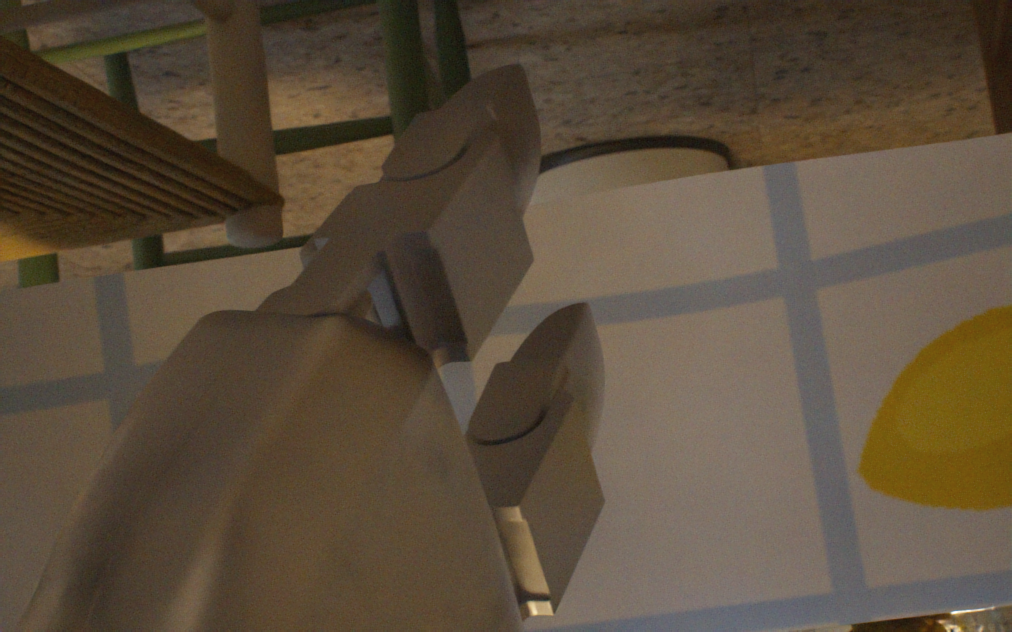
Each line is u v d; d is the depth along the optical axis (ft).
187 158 3.276
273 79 7.047
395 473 0.794
